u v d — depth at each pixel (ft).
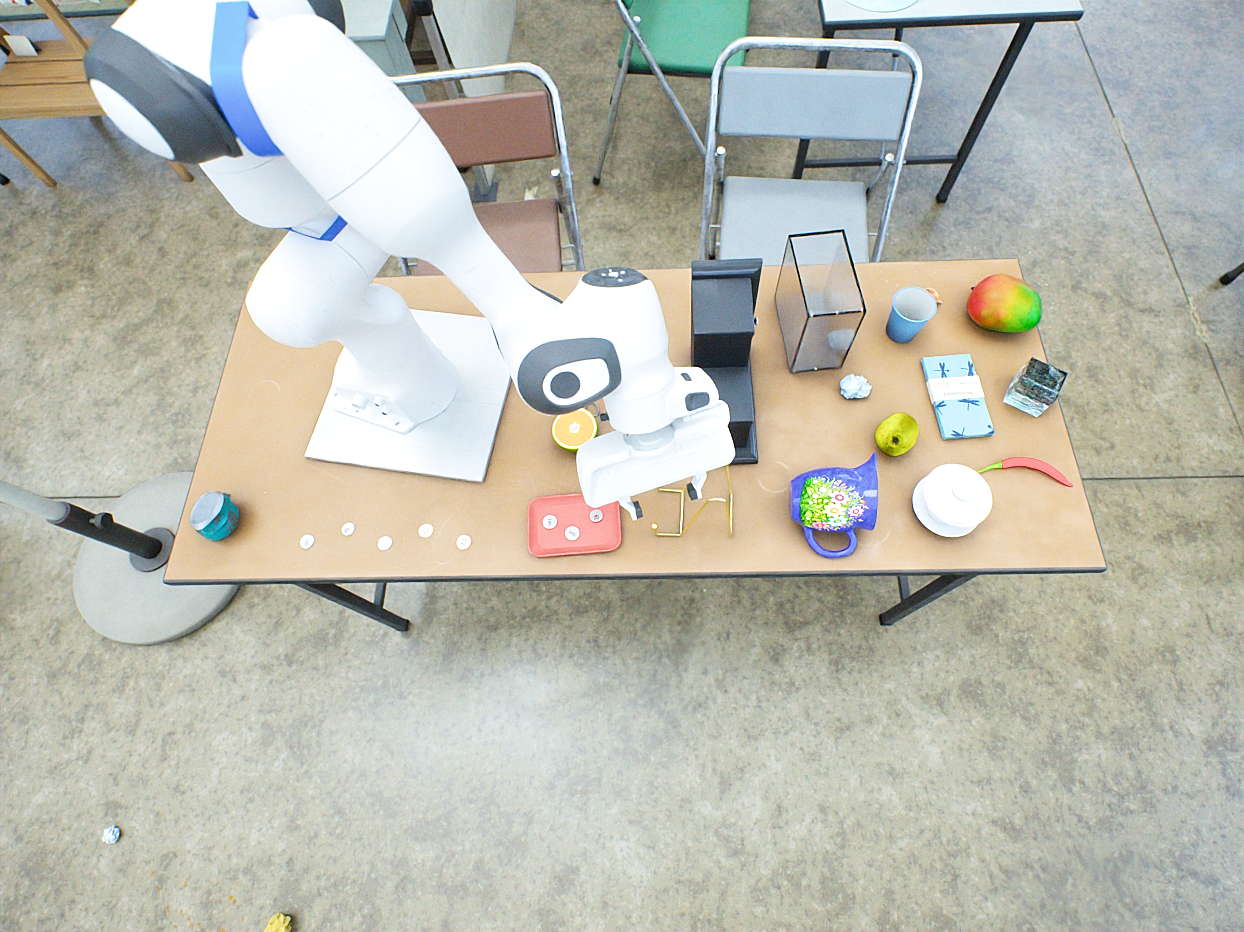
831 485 3.219
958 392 3.708
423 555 3.497
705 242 5.583
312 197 2.427
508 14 8.394
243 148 2.146
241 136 1.750
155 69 1.625
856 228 5.319
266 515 3.623
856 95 4.783
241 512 3.635
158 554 5.698
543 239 5.400
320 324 2.718
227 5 1.683
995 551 3.387
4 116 7.110
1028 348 3.854
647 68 6.250
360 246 2.770
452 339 3.984
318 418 3.852
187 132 1.708
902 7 5.086
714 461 2.762
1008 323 3.731
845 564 3.390
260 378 3.978
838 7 5.126
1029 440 3.624
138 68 1.617
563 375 2.232
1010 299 3.679
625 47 6.296
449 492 3.635
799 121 4.925
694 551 3.449
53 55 7.330
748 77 4.787
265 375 3.985
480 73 4.676
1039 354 3.835
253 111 1.695
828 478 3.245
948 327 3.932
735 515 3.518
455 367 3.904
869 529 3.285
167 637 5.542
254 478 3.715
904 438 3.408
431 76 4.663
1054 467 3.556
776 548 3.438
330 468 3.721
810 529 3.372
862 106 4.821
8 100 7.060
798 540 3.450
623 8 5.618
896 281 4.079
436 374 3.638
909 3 5.100
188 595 5.570
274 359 4.028
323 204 2.486
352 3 5.108
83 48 6.390
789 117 4.916
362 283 2.843
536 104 4.792
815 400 3.773
